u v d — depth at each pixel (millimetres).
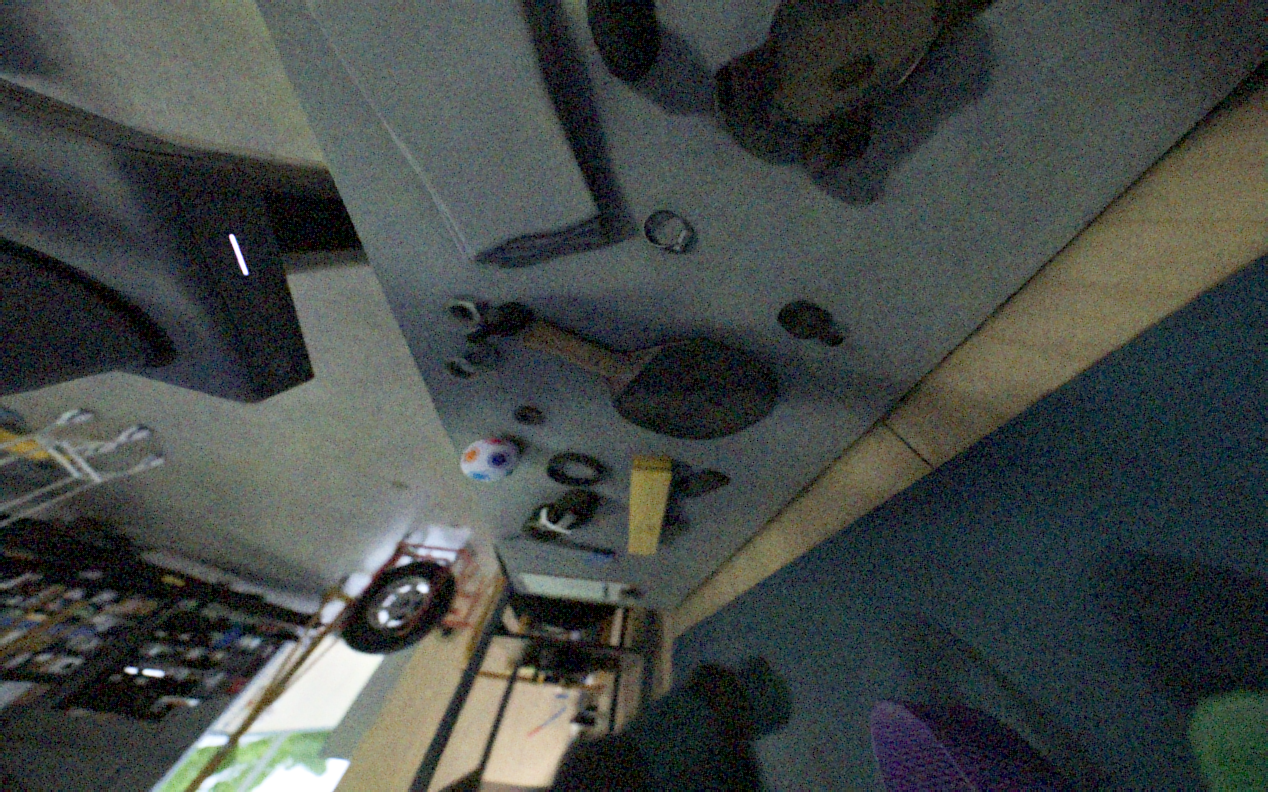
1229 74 147
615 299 254
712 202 201
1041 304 220
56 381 238
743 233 212
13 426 2206
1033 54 148
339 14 143
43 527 2466
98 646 7154
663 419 334
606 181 198
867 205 195
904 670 245
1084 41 144
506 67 150
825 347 268
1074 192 182
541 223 198
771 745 380
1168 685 135
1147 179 183
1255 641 120
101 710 6541
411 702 3479
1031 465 196
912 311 240
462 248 226
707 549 601
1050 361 209
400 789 2964
